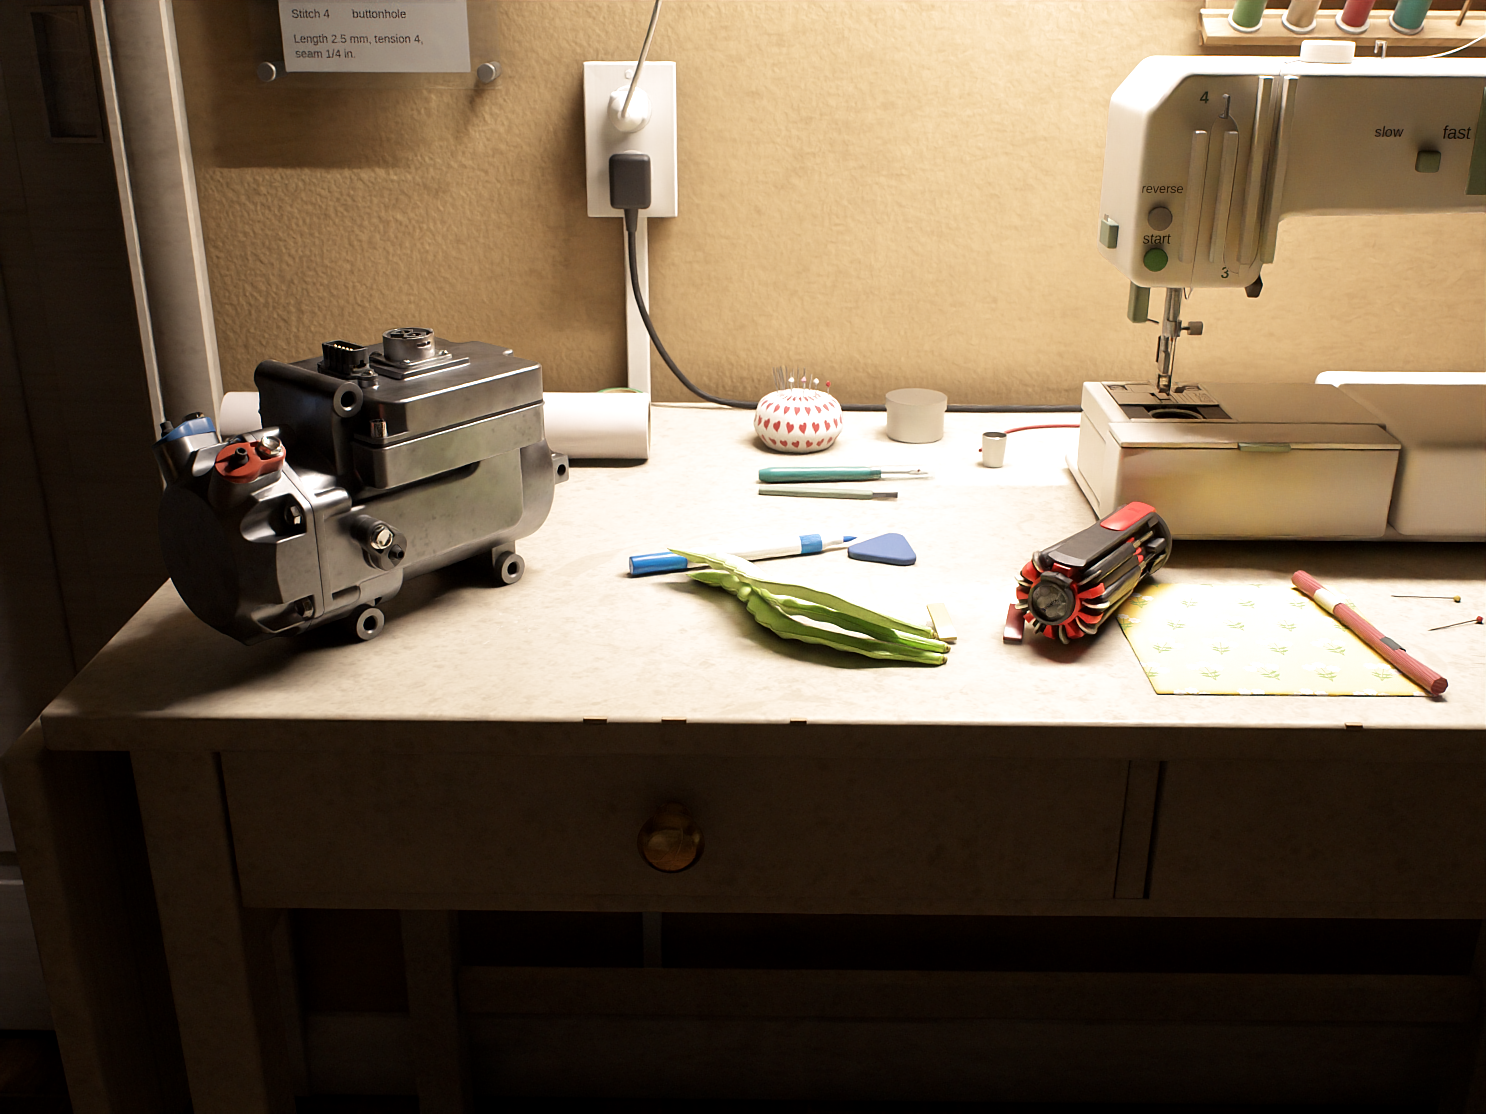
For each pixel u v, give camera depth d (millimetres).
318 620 761
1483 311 1203
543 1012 1385
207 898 787
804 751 717
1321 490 887
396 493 766
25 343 1299
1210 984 1367
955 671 760
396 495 765
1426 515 892
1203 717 715
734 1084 1500
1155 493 889
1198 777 754
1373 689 740
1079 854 772
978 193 1172
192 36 1134
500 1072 1497
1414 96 836
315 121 1157
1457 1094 1414
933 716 715
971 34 1127
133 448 1327
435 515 787
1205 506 892
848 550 904
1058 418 1179
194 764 756
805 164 1165
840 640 769
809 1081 1497
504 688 740
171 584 861
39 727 754
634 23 1127
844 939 1446
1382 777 753
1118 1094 1499
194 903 788
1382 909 789
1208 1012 1376
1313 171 853
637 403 1053
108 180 1237
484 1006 1383
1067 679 752
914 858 775
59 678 1419
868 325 1214
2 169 1235
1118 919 1433
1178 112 841
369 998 1479
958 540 931
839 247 1190
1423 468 880
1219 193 853
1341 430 899
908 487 1024
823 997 1375
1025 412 1194
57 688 1423
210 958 802
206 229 1190
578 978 1372
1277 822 764
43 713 716
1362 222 1177
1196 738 712
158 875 782
